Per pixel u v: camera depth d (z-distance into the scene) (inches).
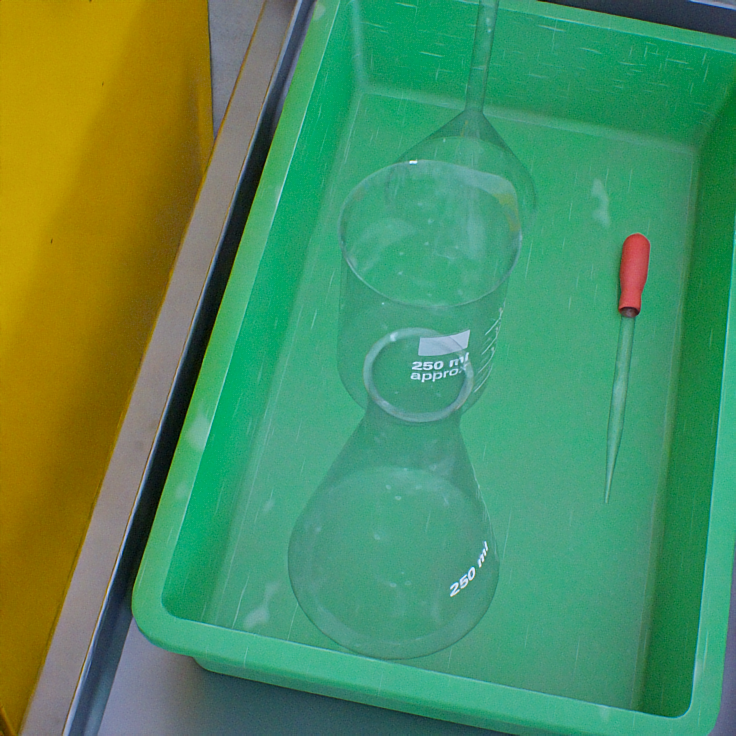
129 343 36.34
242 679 24.75
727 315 26.05
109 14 29.26
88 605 25.29
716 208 28.72
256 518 26.17
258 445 26.90
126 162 32.80
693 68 29.86
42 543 31.82
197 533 24.12
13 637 30.86
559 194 30.39
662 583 25.45
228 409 25.10
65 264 29.68
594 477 26.96
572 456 27.17
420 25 30.34
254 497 26.38
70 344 31.15
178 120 36.91
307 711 24.52
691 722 22.05
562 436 27.38
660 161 31.01
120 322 35.05
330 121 29.83
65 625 25.07
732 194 27.80
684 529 25.05
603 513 26.58
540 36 30.00
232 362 25.03
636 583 25.89
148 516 26.07
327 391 27.62
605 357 28.35
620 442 27.38
